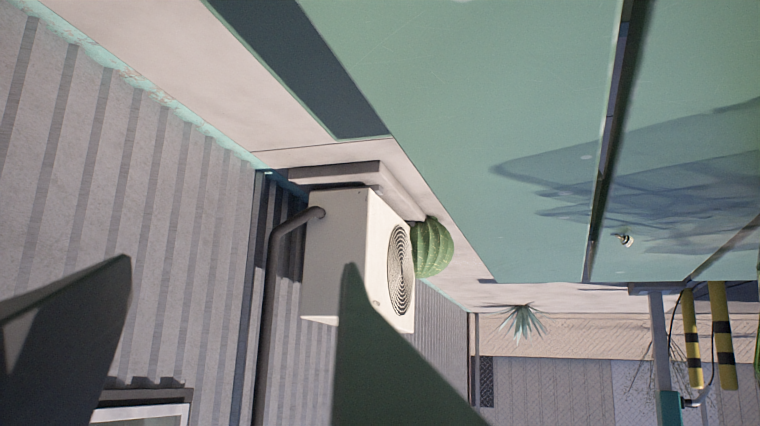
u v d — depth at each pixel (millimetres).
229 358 2240
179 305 1964
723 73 279
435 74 290
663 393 4427
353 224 2380
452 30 253
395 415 72
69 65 1553
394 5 237
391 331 97
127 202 1721
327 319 2372
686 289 5139
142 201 1815
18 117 1385
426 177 442
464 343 7391
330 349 3152
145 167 1837
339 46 269
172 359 1915
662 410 4400
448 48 267
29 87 1418
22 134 1418
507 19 243
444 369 6104
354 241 2357
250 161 2414
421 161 410
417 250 2954
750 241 596
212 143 2165
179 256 1978
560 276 842
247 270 2393
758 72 276
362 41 264
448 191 474
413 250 2973
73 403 116
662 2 229
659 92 299
